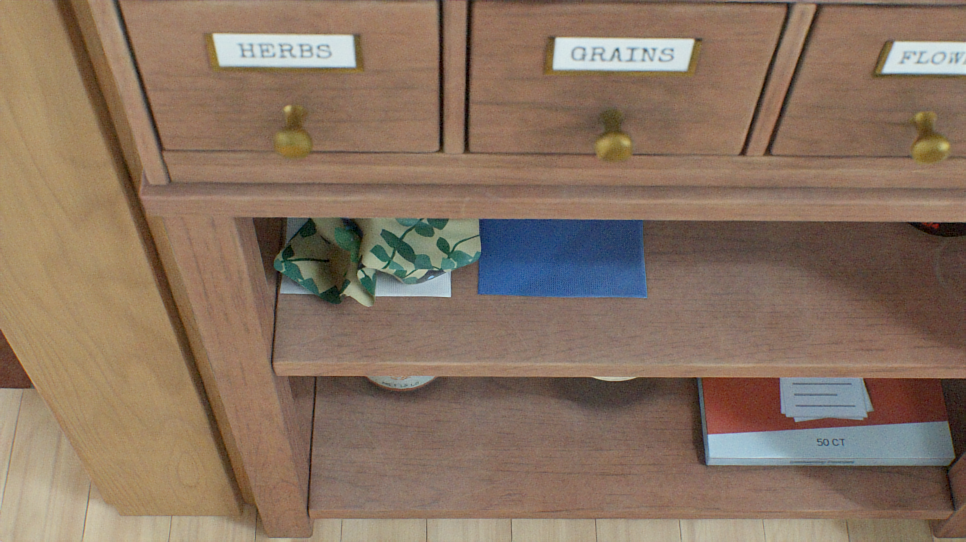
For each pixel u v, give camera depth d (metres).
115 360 1.018
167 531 1.297
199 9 0.650
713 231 1.050
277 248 1.032
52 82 0.732
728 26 0.664
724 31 0.668
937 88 0.708
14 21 0.690
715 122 0.732
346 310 1.004
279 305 1.005
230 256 0.847
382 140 0.743
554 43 0.672
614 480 1.262
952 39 0.675
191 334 1.009
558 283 1.020
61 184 0.816
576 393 1.279
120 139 0.797
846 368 0.996
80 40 0.723
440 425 1.286
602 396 1.307
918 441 1.270
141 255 0.888
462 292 1.015
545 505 1.247
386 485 1.253
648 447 1.280
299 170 0.770
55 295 0.932
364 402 1.296
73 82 0.733
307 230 1.034
